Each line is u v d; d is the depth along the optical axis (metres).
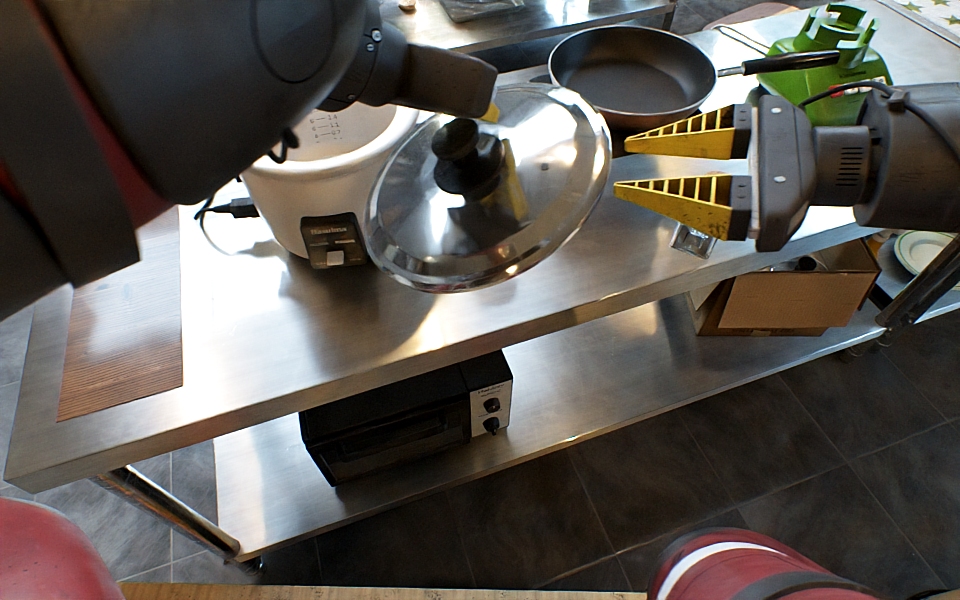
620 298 0.793
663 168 0.944
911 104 0.329
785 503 1.371
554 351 1.425
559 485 1.413
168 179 0.145
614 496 1.392
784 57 0.819
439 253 0.440
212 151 0.152
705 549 0.320
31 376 0.722
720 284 1.292
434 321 0.759
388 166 0.531
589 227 0.862
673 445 1.470
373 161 0.660
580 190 0.422
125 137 0.131
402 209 0.483
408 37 2.440
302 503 1.205
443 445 1.215
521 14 2.545
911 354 1.622
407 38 2.435
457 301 0.780
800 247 0.860
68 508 1.410
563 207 0.418
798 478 1.408
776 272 1.229
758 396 1.551
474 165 0.460
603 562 1.300
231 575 1.303
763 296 1.263
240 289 0.803
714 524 1.345
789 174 0.350
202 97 0.141
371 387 0.751
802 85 0.975
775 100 0.410
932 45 1.166
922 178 0.325
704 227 0.372
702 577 0.267
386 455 1.223
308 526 1.175
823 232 0.847
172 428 0.672
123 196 0.135
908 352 1.626
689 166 0.945
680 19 2.886
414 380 1.089
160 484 1.441
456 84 0.346
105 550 1.345
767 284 1.243
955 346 1.635
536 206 0.422
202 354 0.736
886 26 1.219
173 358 0.732
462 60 0.343
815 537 1.321
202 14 0.135
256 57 0.150
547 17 2.521
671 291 0.828
